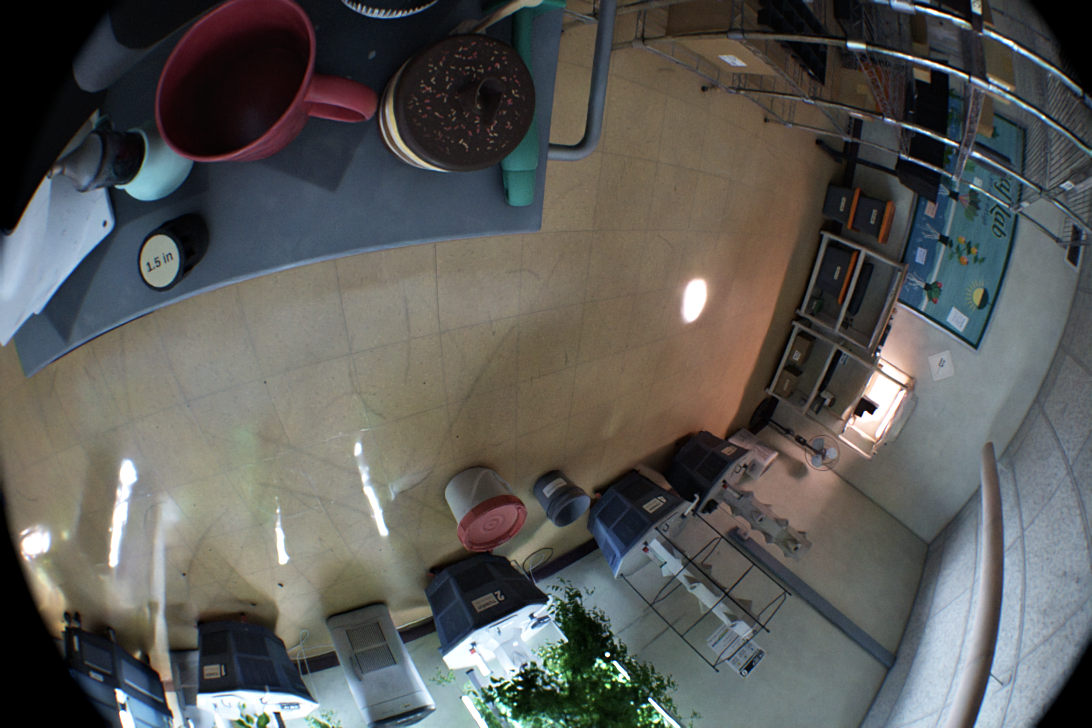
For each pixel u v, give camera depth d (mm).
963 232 1863
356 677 1170
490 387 1428
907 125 668
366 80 167
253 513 967
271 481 982
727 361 2723
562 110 1014
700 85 1253
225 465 836
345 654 1280
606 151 1194
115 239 90
